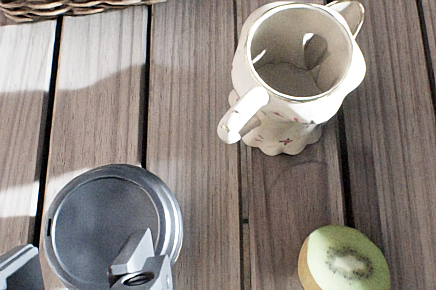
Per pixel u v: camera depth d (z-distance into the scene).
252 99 0.209
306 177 0.295
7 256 0.140
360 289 0.237
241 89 0.224
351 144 0.302
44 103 0.313
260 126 0.266
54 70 0.328
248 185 0.298
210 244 0.283
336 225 0.262
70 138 0.303
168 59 0.321
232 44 0.324
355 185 0.294
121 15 0.331
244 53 0.222
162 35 0.327
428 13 0.331
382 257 0.257
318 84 0.287
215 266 0.279
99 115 0.308
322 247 0.247
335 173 0.295
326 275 0.235
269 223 0.287
